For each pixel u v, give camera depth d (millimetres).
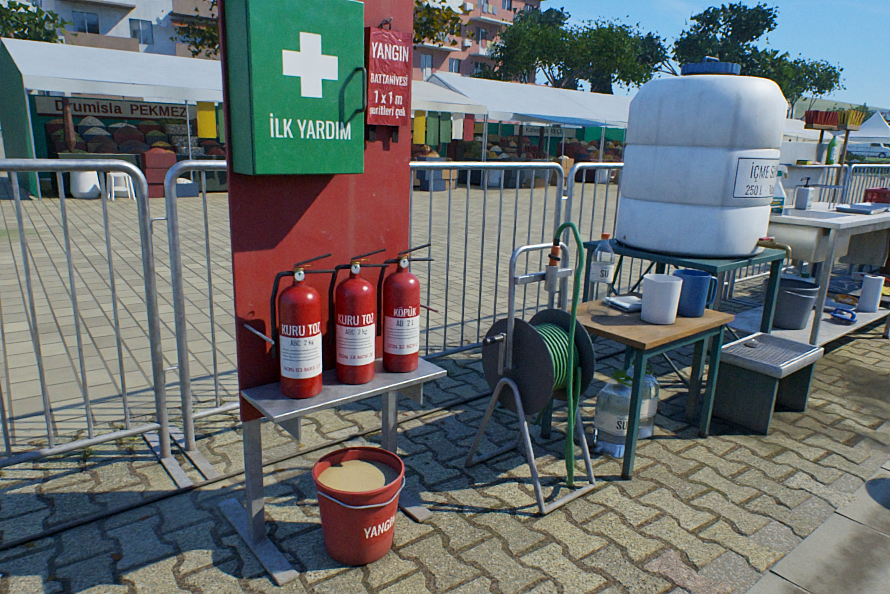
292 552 1817
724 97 2568
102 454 2322
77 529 1884
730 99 2562
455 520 1992
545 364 1969
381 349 1947
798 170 3995
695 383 2746
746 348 2923
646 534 1958
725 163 2626
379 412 2765
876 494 2237
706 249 2723
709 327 2375
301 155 1489
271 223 1622
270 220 1618
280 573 1706
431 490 2162
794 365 2646
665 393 3083
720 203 2670
